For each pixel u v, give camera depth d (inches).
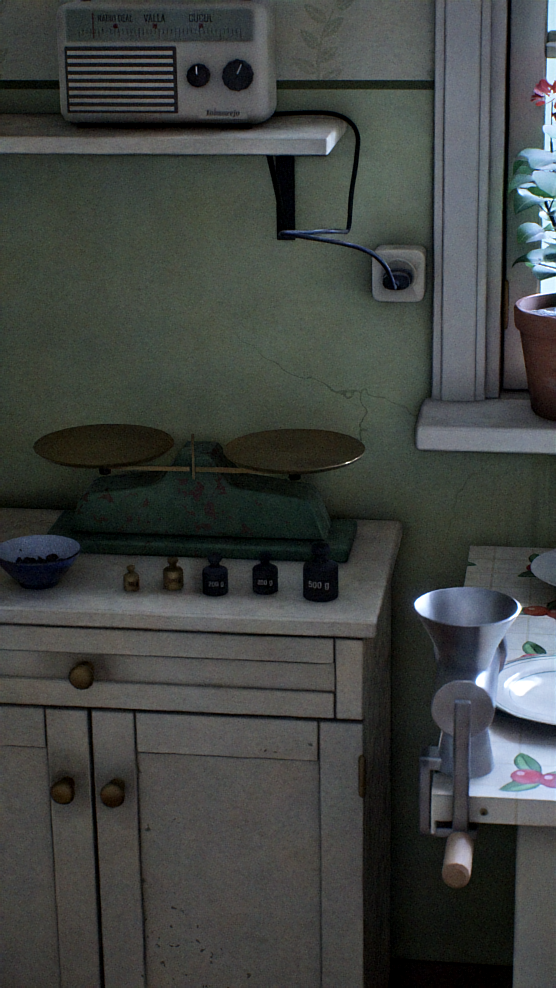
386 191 100.67
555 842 78.50
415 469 105.12
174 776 96.90
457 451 98.96
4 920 100.92
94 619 94.15
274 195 101.59
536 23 98.16
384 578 97.52
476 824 79.99
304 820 96.63
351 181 97.19
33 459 108.09
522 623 93.54
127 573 96.26
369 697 96.29
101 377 106.03
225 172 101.57
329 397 104.55
